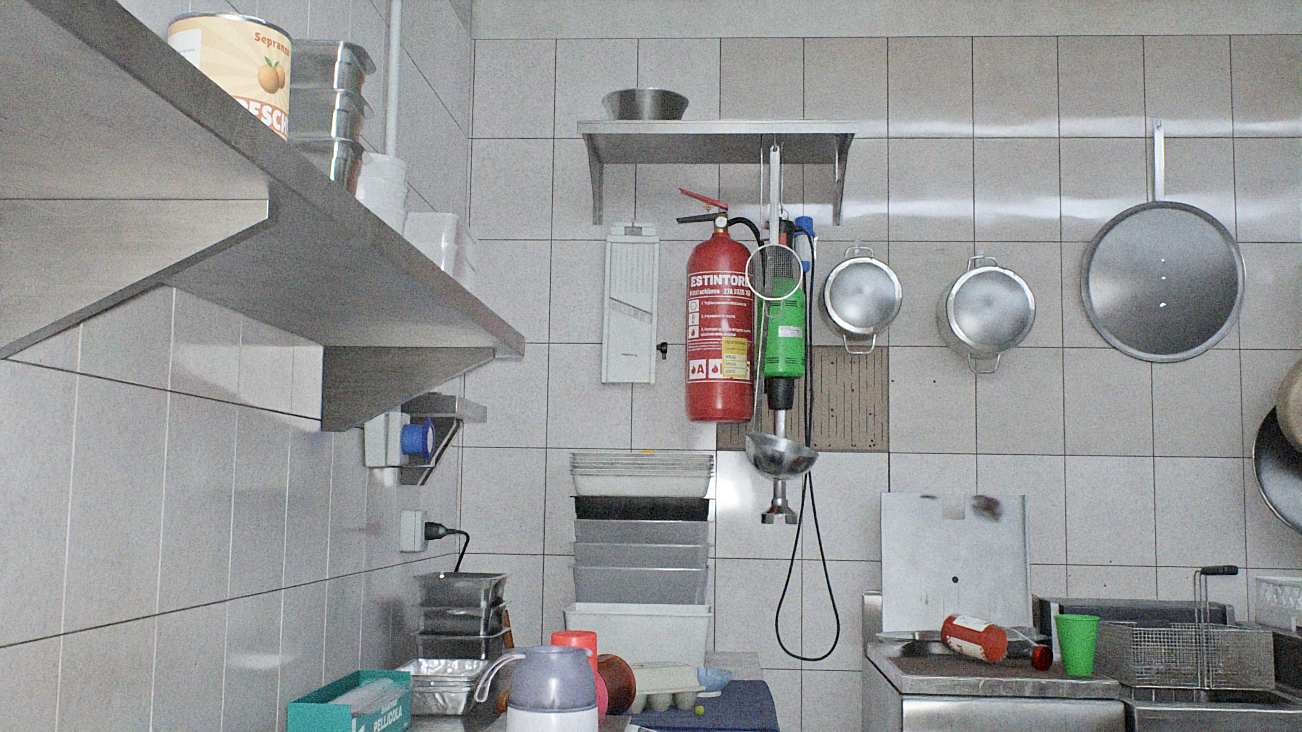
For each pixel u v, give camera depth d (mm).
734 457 2949
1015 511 2844
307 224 1078
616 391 2982
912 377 2944
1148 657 2690
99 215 995
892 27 3031
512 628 2939
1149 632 2429
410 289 1414
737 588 2918
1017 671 2331
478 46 3088
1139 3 3001
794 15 3049
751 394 2828
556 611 2938
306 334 1835
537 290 3018
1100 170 2966
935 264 2968
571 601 2938
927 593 2820
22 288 992
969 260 2929
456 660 2183
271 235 1127
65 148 849
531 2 3091
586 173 3040
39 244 995
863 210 2991
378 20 2267
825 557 2913
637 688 2018
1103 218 2955
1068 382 2922
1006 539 2833
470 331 1771
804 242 2898
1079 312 2937
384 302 1514
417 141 2565
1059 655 2596
